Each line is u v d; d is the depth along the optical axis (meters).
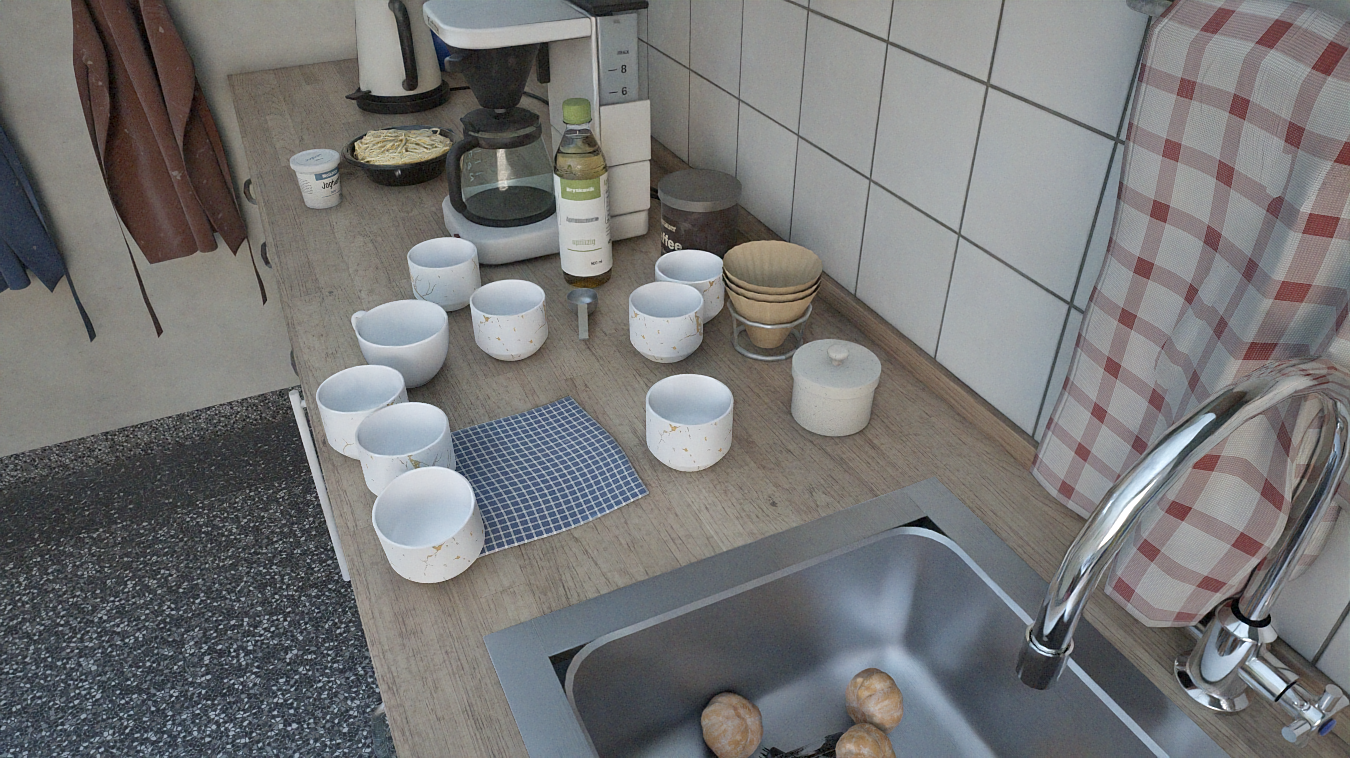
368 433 0.855
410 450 0.894
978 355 0.938
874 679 0.833
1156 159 0.611
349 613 1.903
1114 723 0.681
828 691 0.888
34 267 1.884
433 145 1.452
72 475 2.242
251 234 2.140
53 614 1.883
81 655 1.799
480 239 1.208
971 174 0.883
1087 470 0.743
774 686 0.873
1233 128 0.557
